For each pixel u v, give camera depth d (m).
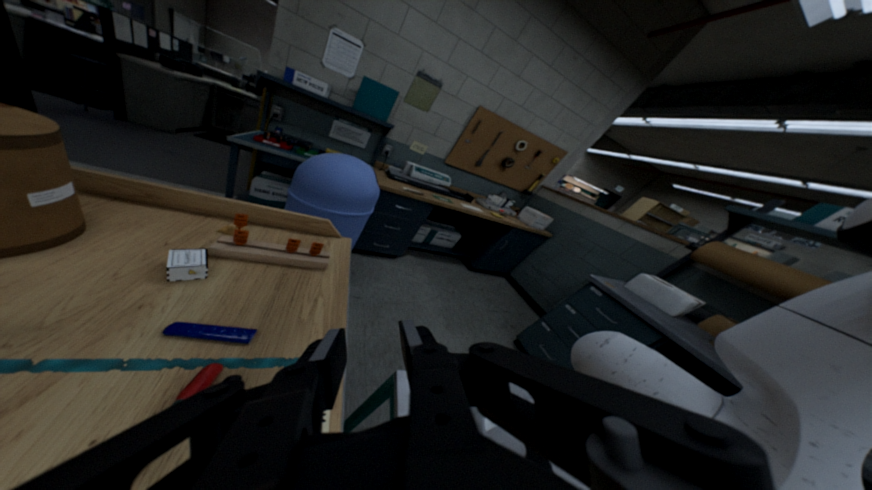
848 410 0.195
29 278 0.345
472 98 2.005
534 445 0.060
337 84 1.753
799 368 0.213
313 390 0.065
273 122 1.826
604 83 2.150
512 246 2.426
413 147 2.174
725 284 1.364
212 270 0.476
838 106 1.940
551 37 1.835
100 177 0.531
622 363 0.300
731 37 2.079
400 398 0.466
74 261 0.391
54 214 0.380
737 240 5.468
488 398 0.072
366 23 1.570
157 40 2.962
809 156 3.383
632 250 1.805
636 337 1.143
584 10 1.766
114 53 2.535
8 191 0.322
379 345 1.331
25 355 0.273
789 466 0.207
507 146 2.339
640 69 2.134
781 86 2.215
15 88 1.757
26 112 0.365
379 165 2.200
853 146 2.821
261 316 0.425
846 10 1.142
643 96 3.278
